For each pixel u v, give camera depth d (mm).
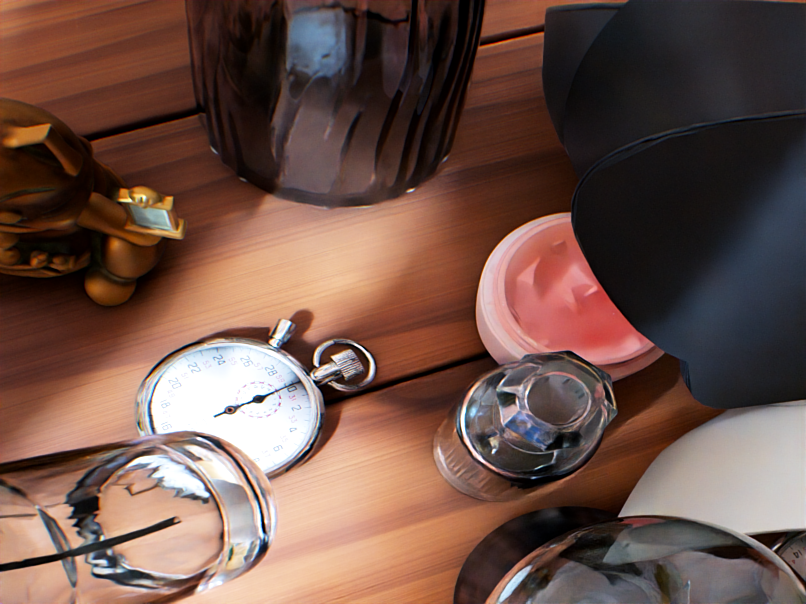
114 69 397
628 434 423
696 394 362
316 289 405
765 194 316
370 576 400
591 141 356
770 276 335
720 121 303
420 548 404
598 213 314
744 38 327
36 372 383
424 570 404
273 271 402
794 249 330
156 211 345
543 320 381
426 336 411
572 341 383
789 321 347
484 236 419
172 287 395
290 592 394
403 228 413
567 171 428
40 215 331
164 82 400
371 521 401
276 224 404
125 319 391
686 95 332
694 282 333
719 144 304
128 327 391
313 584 395
